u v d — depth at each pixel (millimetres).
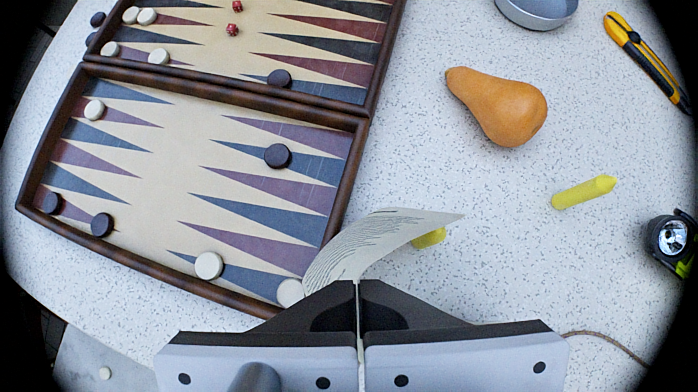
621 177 321
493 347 58
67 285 325
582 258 302
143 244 325
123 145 360
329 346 62
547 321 288
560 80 358
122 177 348
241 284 308
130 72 364
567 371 273
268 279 308
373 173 340
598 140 335
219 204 332
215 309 311
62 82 408
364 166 343
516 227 315
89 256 333
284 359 58
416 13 396
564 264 302
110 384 556
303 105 334
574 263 301
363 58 371
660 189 314
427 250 315
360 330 115
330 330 103
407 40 384
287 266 310
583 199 272
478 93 315
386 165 342
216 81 352
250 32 393
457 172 335
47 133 353
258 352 60
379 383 58
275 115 357
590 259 301
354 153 316
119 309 315
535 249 308
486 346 58
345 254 188
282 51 381
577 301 291
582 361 274
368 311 109
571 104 349
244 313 308
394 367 57
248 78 373
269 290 305
